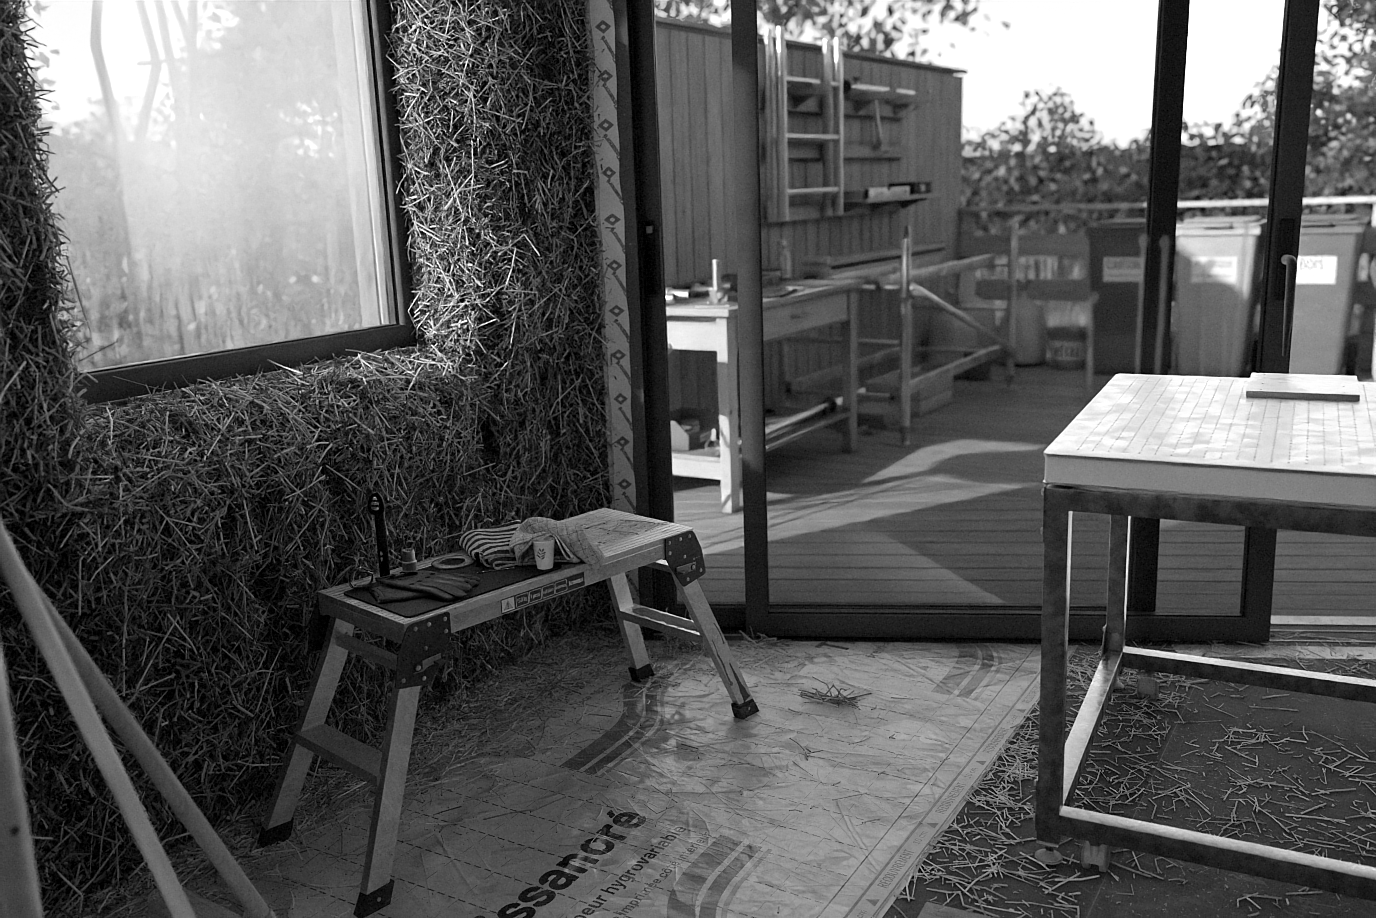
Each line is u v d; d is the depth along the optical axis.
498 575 2.466
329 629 2.429
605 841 2.407
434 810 2.553
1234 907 2.138
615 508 3.380
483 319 3.026
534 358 3.200
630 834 2.431
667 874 2.285
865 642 3.380
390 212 2.975
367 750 2.330
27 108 1.981
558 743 2.838
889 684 3.101
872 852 2.338
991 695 3.017
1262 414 2.358
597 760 2.746
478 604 2.342
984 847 2.344
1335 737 2.750
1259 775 2.590
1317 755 2.670
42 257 2.014
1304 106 2.976
